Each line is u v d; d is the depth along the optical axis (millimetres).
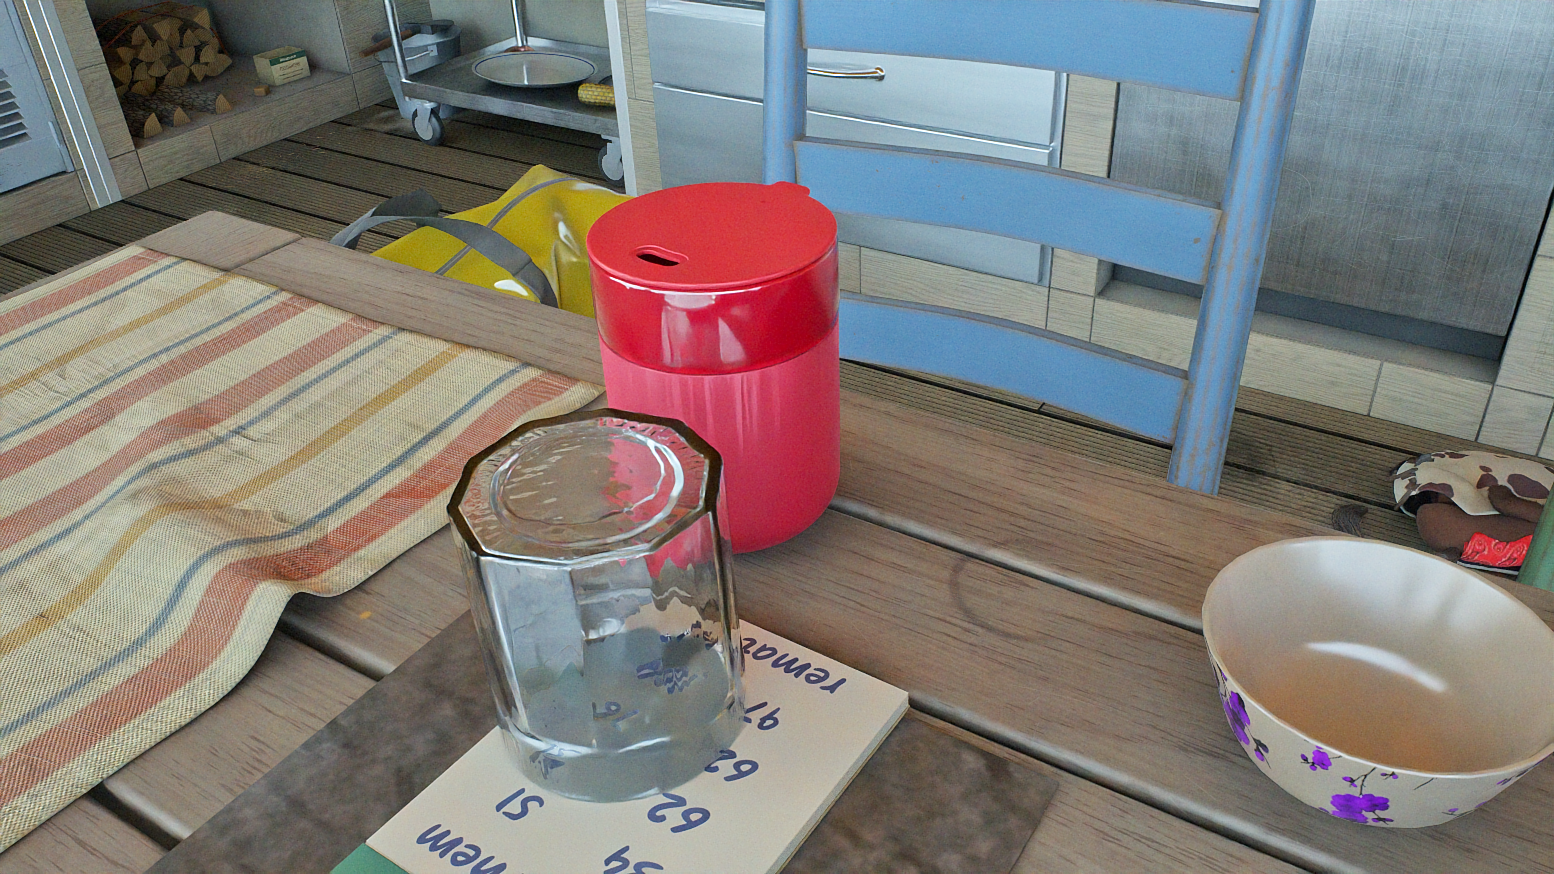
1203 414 803
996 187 841
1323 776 327
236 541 471
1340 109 1694
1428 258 1726
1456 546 1525
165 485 517
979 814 363
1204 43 727
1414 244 1727
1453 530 1529
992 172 837
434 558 480
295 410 576
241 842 365
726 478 438
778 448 437
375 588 466
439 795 368
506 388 580
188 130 2978
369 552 481
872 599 450
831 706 392
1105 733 391
